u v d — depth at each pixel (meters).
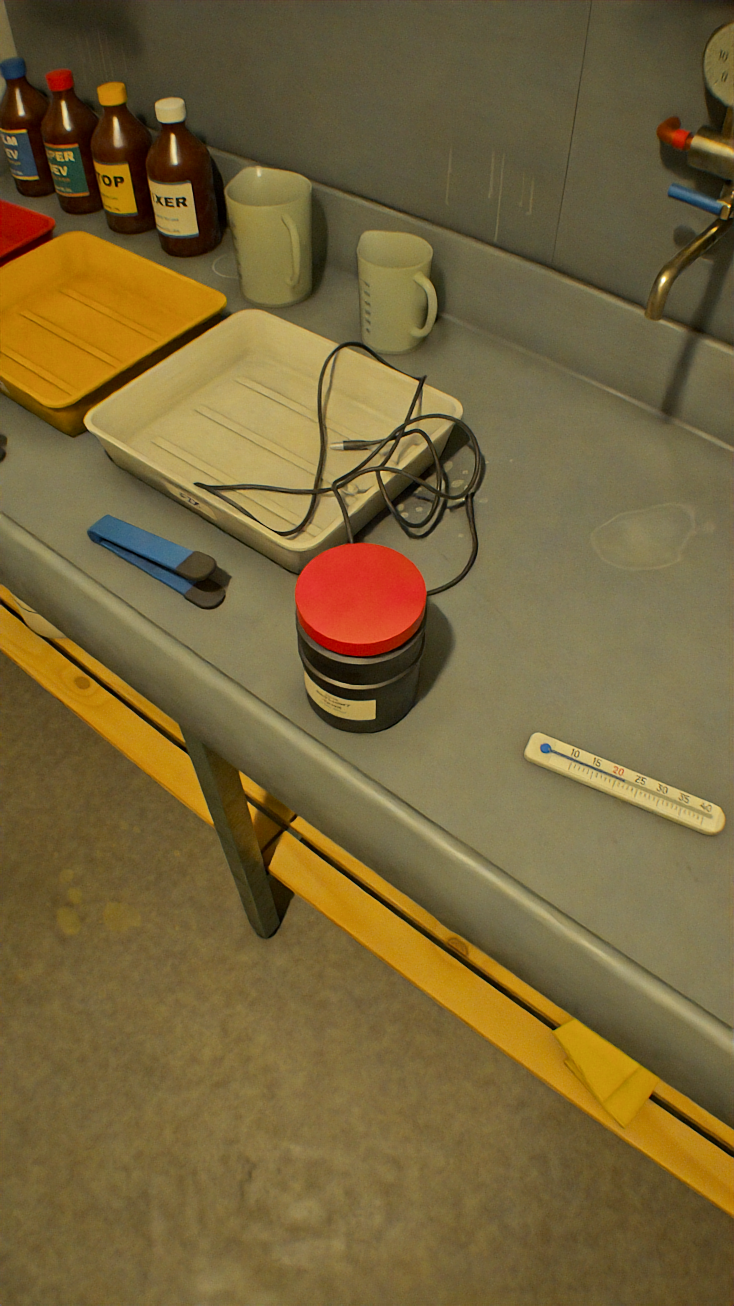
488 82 0.883
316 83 1.022
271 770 0.700
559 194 0.927
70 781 1.633
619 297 0.964
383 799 0.601
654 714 0.779
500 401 1.035
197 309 1.098
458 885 0.602
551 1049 1.120
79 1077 1.323
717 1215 1.192
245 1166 1.249
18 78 1.233
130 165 1.191
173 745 1.394
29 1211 1.203
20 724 1.706
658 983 0.525
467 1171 1.243
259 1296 1.142
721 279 0.872
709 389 0.956
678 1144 1.043
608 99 0.814
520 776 0.745
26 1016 1.377
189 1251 1.177
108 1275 1.154
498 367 1.074
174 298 1.114
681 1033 0.527
